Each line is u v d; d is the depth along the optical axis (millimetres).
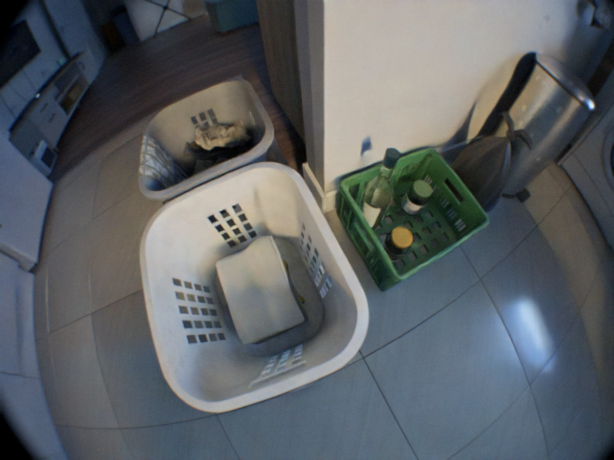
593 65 490
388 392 497
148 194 453
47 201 754
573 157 744
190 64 1320
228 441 430
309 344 494
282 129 906
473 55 378
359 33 275
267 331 479
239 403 280
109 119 1105
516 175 639
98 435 343
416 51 336
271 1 395
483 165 550
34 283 582
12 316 333
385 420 462
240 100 703
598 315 488
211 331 487
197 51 1446
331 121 424
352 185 609
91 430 343
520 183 658
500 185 541
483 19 283
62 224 736
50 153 914
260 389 292
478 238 682
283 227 635
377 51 315
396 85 401
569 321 512
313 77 368
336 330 426
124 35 2069
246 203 538
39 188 685
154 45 1830
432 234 678
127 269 645
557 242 660
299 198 462
